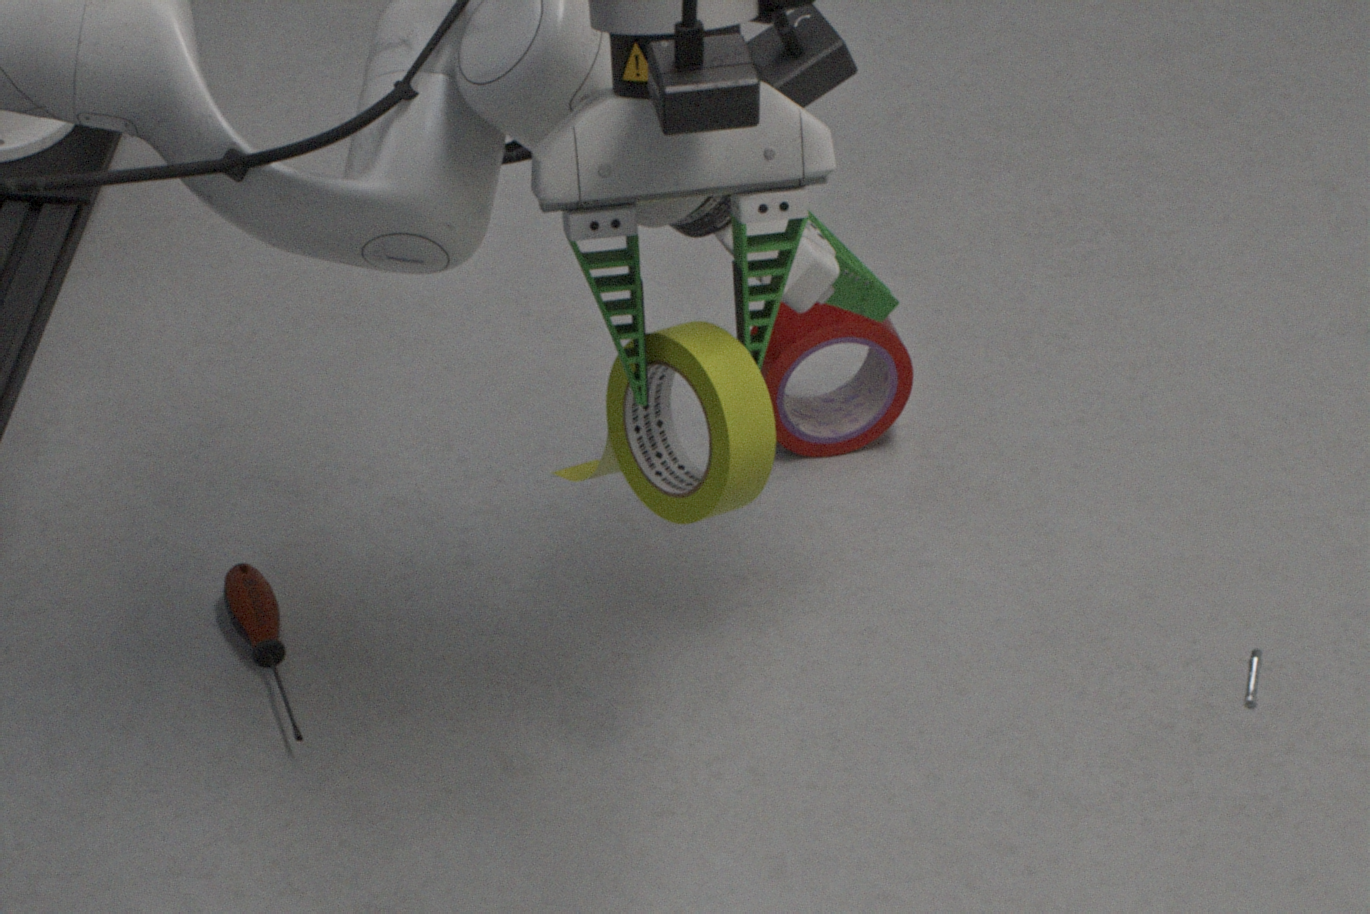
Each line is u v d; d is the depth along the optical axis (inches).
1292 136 88.48
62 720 71.30
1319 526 76.17
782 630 73.47
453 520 76.38
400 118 65.78
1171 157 87.72
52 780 69.90
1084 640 73.20
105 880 67.68
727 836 68.61
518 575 74.90
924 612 73.92
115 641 73.23
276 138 88.49
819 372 80.63
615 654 72.88
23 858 68.16
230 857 68.18
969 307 82.65
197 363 80.94
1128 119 89.12
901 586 74.60
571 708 71.56
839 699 71.77
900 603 74.15
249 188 65.68
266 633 72.11
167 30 65.70
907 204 86.08
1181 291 83.15
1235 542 75.74
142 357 81.13
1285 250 84.49
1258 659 72.27
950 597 74.31
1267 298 82.91
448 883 67.60
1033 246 84.64
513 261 84.18
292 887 67.53
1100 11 93.33
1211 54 91.60
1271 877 67.69
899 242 84.78
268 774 70.03
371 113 64.97
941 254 84.38
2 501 76.93
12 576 74.91
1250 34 92.39
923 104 89.70
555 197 61.28
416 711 71.50
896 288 83.26
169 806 69.31
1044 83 90.48
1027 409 79.50
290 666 72.60
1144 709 71.51
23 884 67.60
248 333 81.87
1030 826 68.82
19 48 65.92
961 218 85.59
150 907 67.11
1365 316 82.33
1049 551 75.51
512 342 81.57
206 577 74.87
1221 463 77.92
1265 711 71.46
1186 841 68.48
